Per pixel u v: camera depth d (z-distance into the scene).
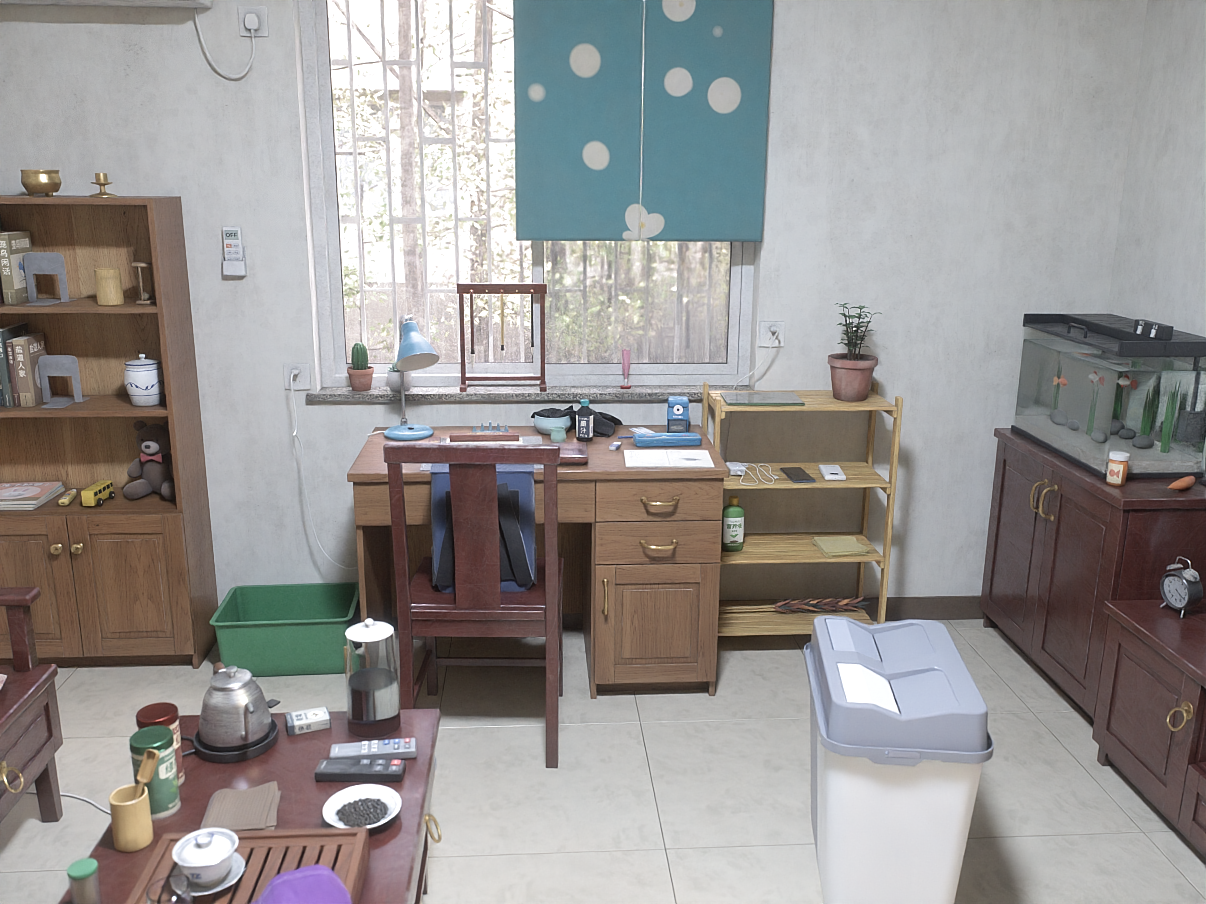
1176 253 3.234
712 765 2.910
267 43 3.225
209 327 3.432
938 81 3.391
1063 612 3.205
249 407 3.507
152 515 3.279
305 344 3.467
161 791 1.905
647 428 3.546
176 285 3.259
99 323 3.383
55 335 3.383
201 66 3.229
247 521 3.607
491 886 2.411
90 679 3.365
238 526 3.610
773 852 2.540
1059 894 2.401
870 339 3.594
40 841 2.556
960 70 3.387
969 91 3.405
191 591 3.376
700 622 3.204
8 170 3.267
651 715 3.174
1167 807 2.581
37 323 3.370
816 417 3.652
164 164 3.294
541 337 3.552
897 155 3.442
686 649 3.228
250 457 3.551
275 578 3.667
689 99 3.294
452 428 3.521
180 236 3.300
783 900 2.373
